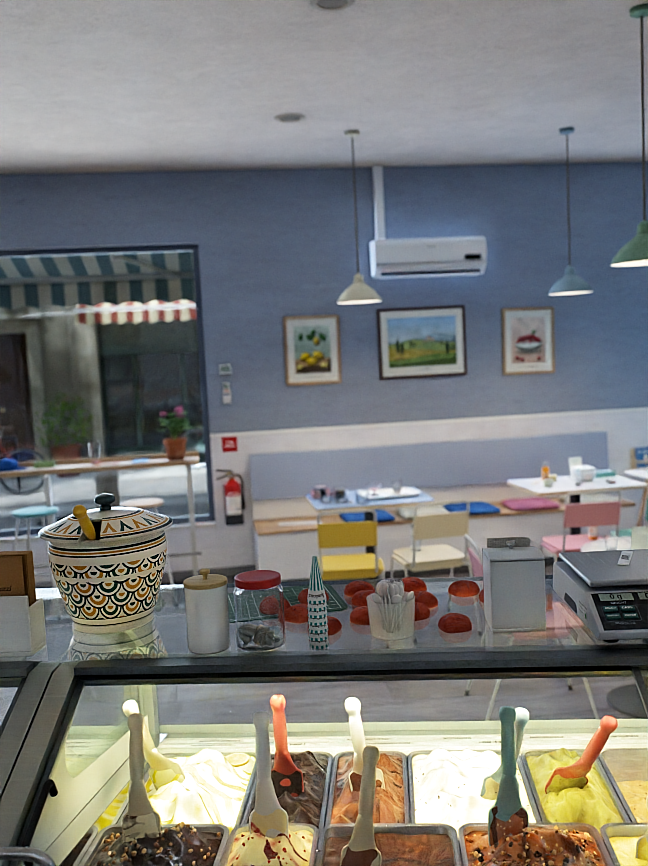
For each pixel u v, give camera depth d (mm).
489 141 6044
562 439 7030
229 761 1907
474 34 3966
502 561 1640
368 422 6849
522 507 6570
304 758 1849
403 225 6754
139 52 3983
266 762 1503
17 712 1501
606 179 6956
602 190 6959
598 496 6805
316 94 4757
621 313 7071
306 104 4937
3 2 3370
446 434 6942
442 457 6893
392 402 6863
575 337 7033
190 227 6526
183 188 6494
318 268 6689
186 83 4459
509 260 6899
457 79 4617
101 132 5311
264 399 6716
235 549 6778
